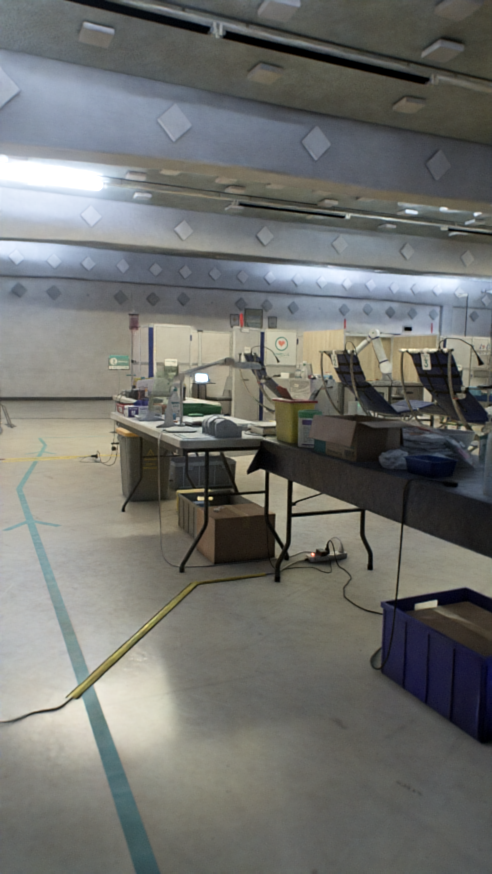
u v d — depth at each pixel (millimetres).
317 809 1643
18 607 2926
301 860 1478
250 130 7547
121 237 12462
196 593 3134
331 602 3050
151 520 4553
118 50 6415
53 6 5670
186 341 11153
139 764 1809
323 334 10688
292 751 1880
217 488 5724
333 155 8004
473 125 8217
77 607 2934
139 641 2590
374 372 12010
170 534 4193
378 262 14796
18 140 6599
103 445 8528
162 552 3555
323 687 2251
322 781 1751
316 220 13318
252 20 5810
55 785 1718
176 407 4477
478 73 6785
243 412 11464
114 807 1638
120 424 4669
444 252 15488
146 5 5457
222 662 2422
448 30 5940
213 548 3590
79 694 2176
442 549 3972
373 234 14661
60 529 4272
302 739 1940
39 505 4963
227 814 1618
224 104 7393
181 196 11900
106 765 1802
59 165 10198
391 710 2113
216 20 5822
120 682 2261
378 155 8256
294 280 19954
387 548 3968
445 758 1866
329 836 1552
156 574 3402
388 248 14859
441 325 22481
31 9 5730
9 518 4545
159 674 2322
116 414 4649
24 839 1530
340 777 1769
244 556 3662
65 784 1723
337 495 2605
